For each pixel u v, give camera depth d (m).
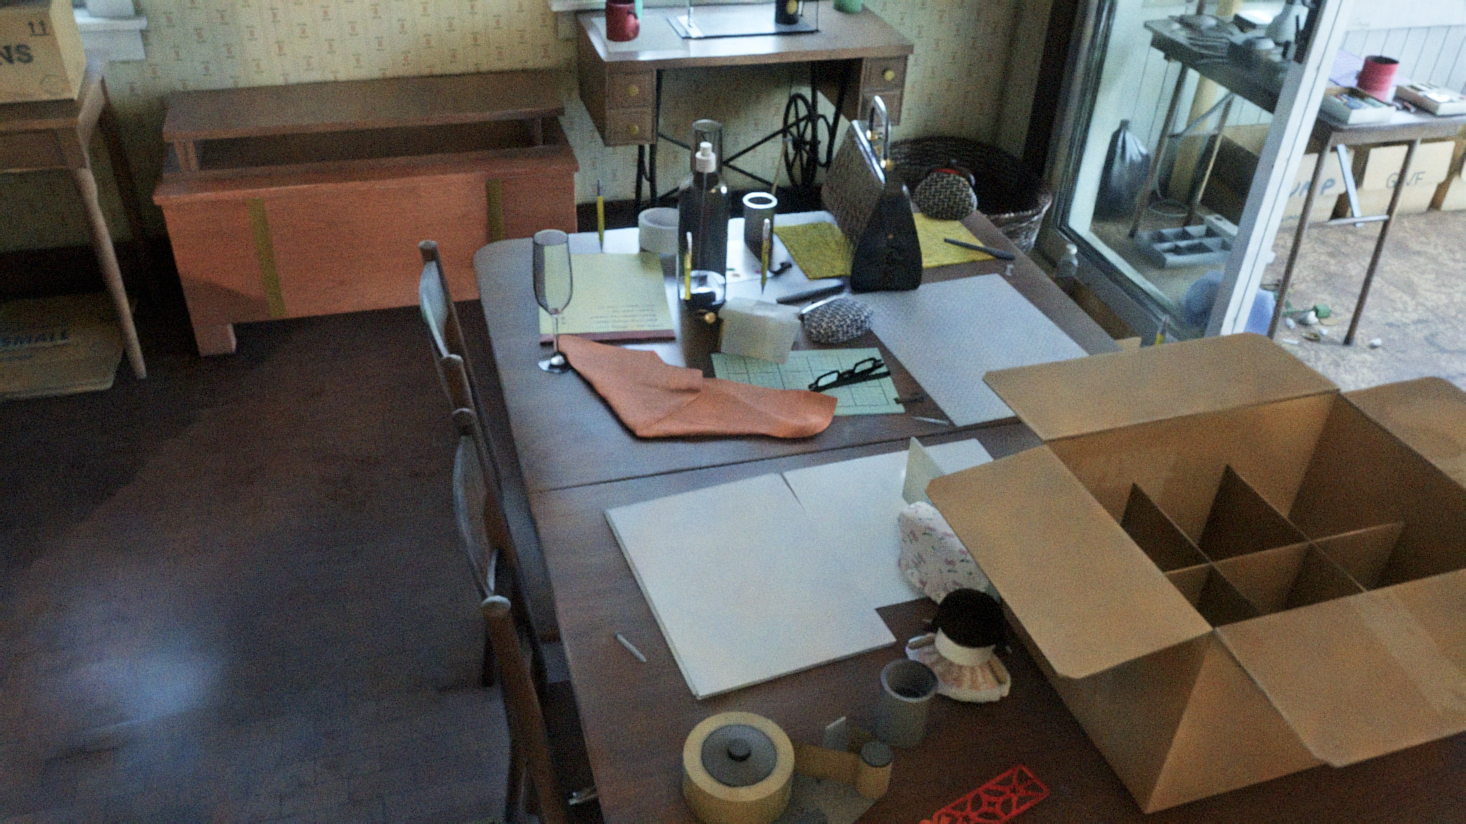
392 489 2.765
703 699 1.292
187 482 2.757
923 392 1.809
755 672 1.319
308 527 2.644
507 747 2.167
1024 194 3.749
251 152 3.091
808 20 3.364
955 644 1.239
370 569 2.540
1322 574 1.267
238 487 2.749
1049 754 1.249
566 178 3.200
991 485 1.230
